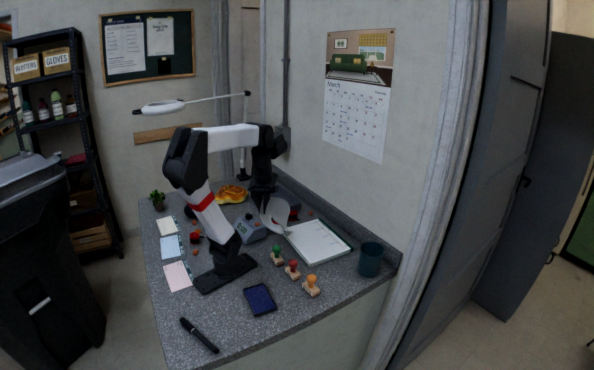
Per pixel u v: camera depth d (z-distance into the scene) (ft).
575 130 2.962
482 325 4.551
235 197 3.760
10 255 2.323
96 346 3.770
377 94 2.440
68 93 5.061
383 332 2.969
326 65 2.966
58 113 4.543
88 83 5.272
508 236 4.364
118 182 6.569
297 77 3.536
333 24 2.705
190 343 1.770
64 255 3.309
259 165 2.503
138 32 5.468
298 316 2.088
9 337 2.251
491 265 4.751
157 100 6.427
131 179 6.756
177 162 1.753
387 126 2.439
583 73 2.615
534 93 2.834
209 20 6.321
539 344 3.737
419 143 2.172
